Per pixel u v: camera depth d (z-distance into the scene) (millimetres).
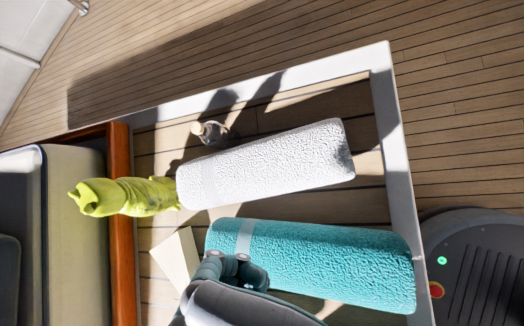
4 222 340
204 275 95
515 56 653
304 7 905
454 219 533
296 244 214
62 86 1535
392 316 242
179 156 366
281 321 68
